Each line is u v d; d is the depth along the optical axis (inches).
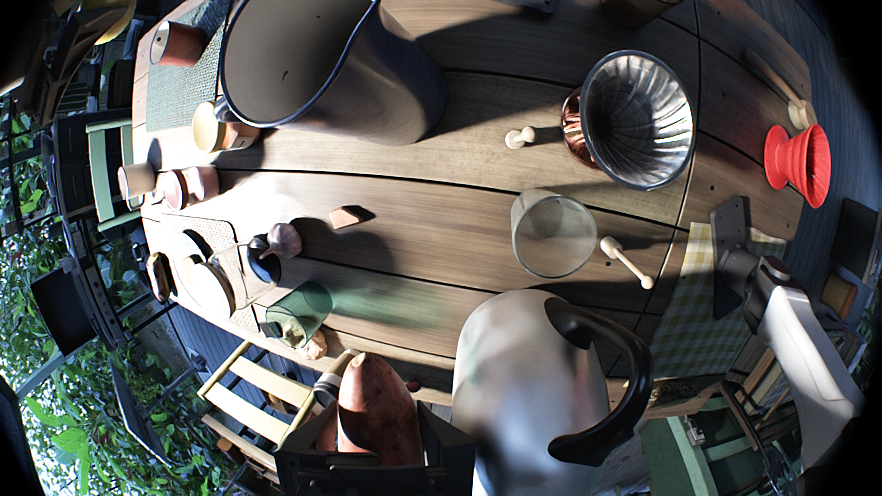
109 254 81.23
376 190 12.83
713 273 10.03
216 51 11.26
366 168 12.52
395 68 5.43
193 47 10.39
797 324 3.00
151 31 11.19
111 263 80.13
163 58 8.93
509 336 9.41
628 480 64.42
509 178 11.30
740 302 9.54
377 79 5.07
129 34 31.02
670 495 28.08
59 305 30.79
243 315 19.13
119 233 50.94
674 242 10.27
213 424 34.94
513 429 6.34
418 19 9.37
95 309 38.80
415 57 6.32
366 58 4.28
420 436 7.17
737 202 8.03
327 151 12.60
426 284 14.15
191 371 85.58
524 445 5.83
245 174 14.20
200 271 11.48
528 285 12.93
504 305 11.29
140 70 12.99
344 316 16.35
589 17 7.66
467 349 10.63
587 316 8.18
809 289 23.33
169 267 20.85
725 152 7.79
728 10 4.25
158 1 33.23
